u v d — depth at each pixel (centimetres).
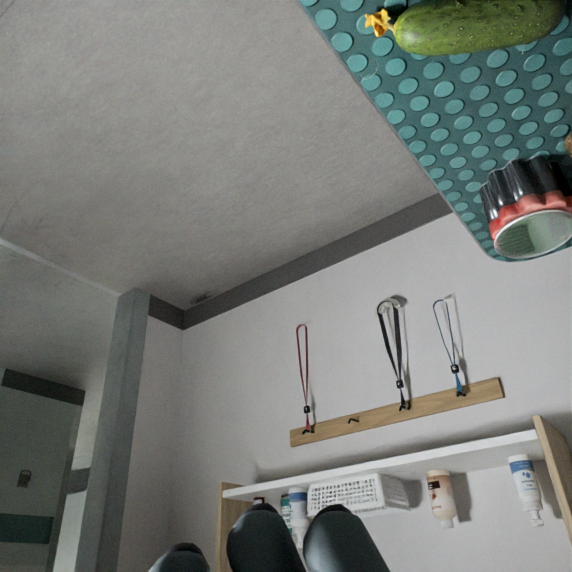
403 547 141.3
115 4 120.7
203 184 174.7
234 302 229.2
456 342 156.5
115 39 128.2
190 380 226.7
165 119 150.3
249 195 180.5
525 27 41.8
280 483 145.0
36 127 150.6
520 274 152.8
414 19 42.5
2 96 141.0
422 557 137.2
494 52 48.9
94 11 121.9
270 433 186.6
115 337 222.4
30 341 271.7
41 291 229.1
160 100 144.5
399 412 156.6
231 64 135.8
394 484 138.4
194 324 240.7
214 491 191.7
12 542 270.1
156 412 214.4
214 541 182.1
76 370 308.2
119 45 129.7
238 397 204.1
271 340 205.8
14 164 162.8
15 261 208.4
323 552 9.1
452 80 51.4
